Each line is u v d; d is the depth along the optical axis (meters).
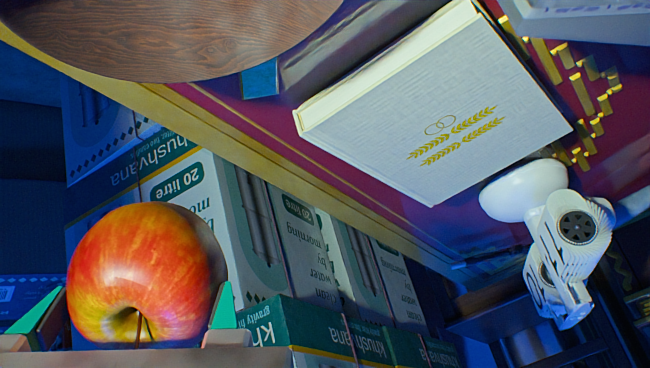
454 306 1.823
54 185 1.165
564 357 1.979
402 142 0.513
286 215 0.976
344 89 0.459
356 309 0.995
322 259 1.022
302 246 0.977
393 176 0.558
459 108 0.492
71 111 1.045
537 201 0.666
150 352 0.194
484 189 0.684
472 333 1.908
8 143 1.178
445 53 0.429
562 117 0.547
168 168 0.891
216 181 0.839
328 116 0.457
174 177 0.879
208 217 0.825
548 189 0.660
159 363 0.189
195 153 0.874
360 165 0.529
